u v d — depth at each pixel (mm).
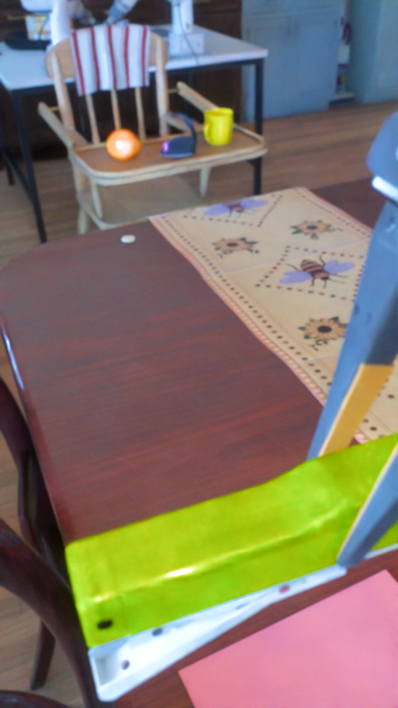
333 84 4445
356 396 237
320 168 3618
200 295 969
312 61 4304
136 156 1512
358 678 483
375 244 222
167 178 1942
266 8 3996
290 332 874
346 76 4802
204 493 644
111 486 656
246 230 1151
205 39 3083
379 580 552
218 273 1019
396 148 207
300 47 4221
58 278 1031
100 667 260
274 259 1054
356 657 497
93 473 672
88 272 1044
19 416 912
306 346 845
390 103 4686
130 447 702
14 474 1742
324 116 4474
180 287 991
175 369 817
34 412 758
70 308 952
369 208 1214
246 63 2819
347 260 1041
